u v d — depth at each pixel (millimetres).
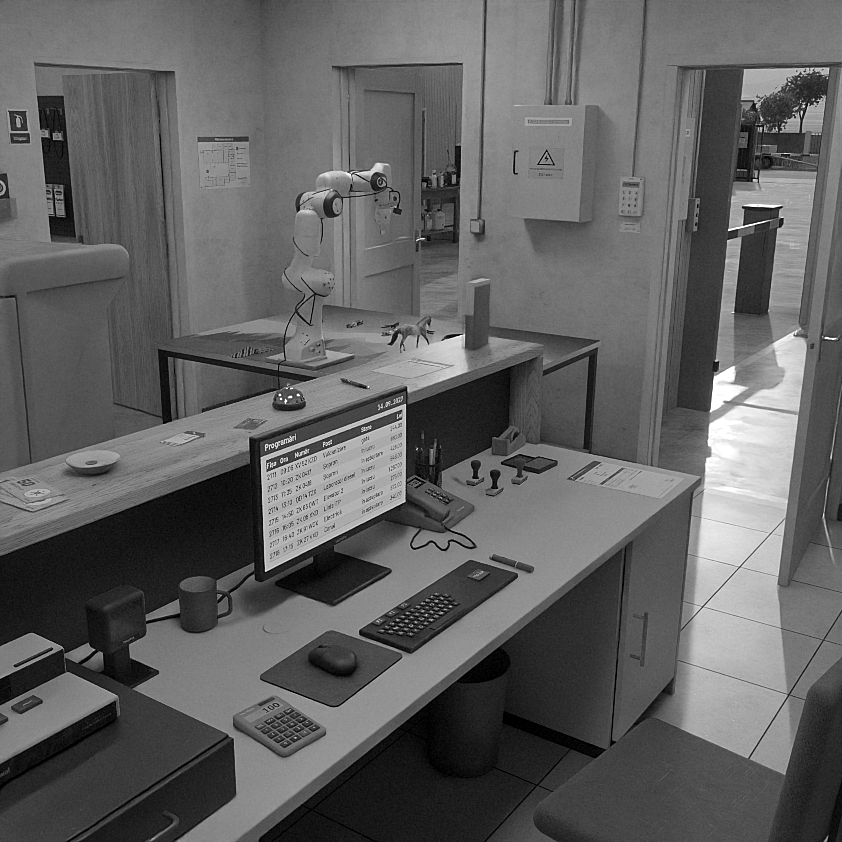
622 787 2064
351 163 6104
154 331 6146
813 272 9396
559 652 2934
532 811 2730
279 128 6160
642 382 5180
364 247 6328
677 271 6260
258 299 6454
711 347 6445
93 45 5137
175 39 5556
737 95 5996
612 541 2590
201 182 5886
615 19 4823
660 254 4955
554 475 3072
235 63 5947
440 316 9710
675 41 4687
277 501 2105
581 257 5212
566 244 5244
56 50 4970
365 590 2304
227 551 2363
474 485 2972
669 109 4763
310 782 1635
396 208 4657
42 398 3857
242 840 1513
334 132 5950
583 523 2705
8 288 3615
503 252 5469
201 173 5874
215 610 2117
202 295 6050
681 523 3055
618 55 4856
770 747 3022
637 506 2829
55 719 1527
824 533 4619
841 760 1706
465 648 2054
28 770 1478
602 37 4880
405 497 2509
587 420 4997
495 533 2632
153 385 6276
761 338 8858
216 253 6085
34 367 3799
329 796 2782
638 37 4781
